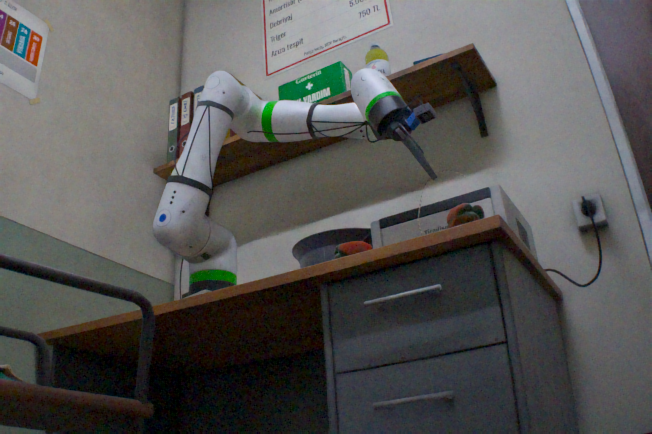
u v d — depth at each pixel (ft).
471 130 6.897
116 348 6.540
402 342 4.323
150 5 9.978
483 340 4.008
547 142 6.338
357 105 5.467
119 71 8.885
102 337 6.138
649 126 6.253
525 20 6.983
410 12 7.977
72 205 7.453
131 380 7.052
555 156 6.236
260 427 6.830
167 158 8.371
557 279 5.793
